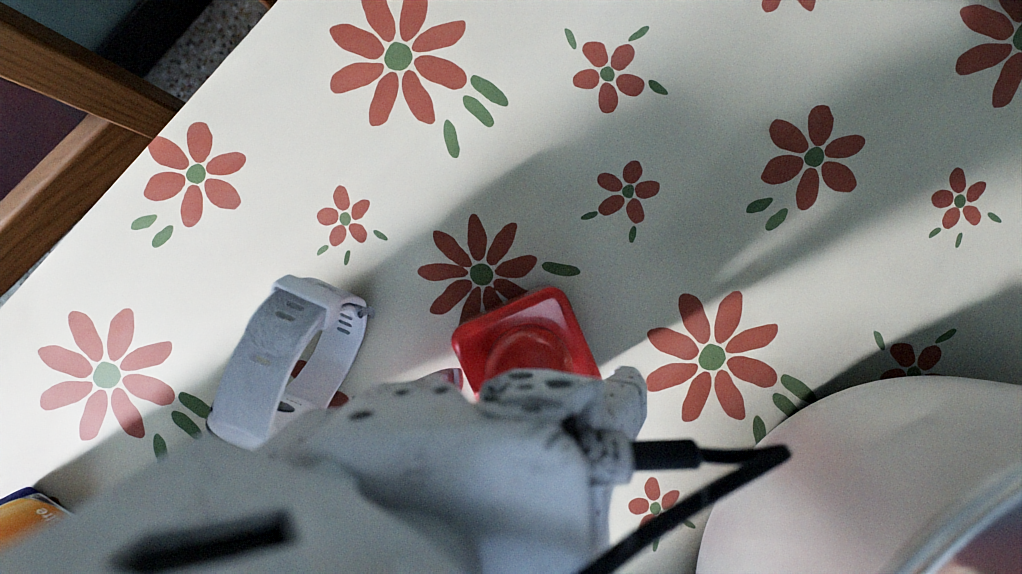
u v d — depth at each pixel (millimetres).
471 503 61
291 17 174
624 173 178
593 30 175
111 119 278
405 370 181
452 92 176
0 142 920
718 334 181
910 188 178
